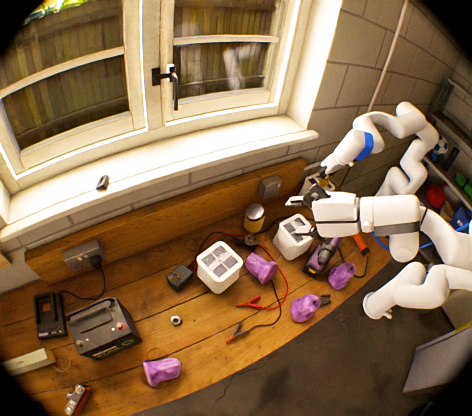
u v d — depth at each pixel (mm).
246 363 724
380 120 771
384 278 1981
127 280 866
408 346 1535
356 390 1324
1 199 537
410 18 729
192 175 875
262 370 1440
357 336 1622
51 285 783
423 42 914
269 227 1094
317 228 563
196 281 904
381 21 696
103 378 609
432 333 1594
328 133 1122
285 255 997
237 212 1116
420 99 1425
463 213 1680
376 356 1501
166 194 875
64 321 693
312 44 783
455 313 1567
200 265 828
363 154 759
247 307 860
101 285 833
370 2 599
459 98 1505
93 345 559
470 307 1394
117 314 637
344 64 818
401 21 703
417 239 423
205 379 674
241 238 1050
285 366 1466
